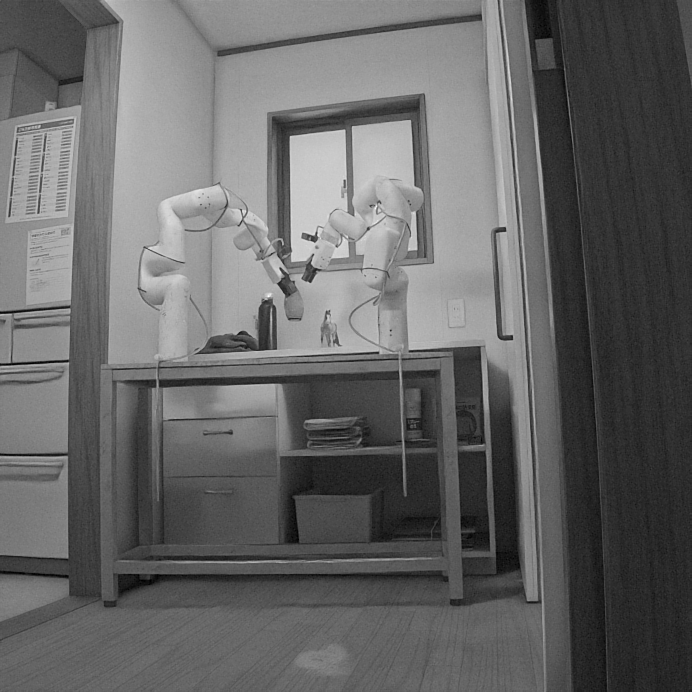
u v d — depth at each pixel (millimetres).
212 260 3114
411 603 1954
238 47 3223
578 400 725
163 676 1369
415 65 3046
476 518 2646
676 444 679
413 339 2892
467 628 1676
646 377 693
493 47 2103
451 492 1946
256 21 3013
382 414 2856
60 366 2432
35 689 1269
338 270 2990
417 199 2265
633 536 676
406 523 2573
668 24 734
